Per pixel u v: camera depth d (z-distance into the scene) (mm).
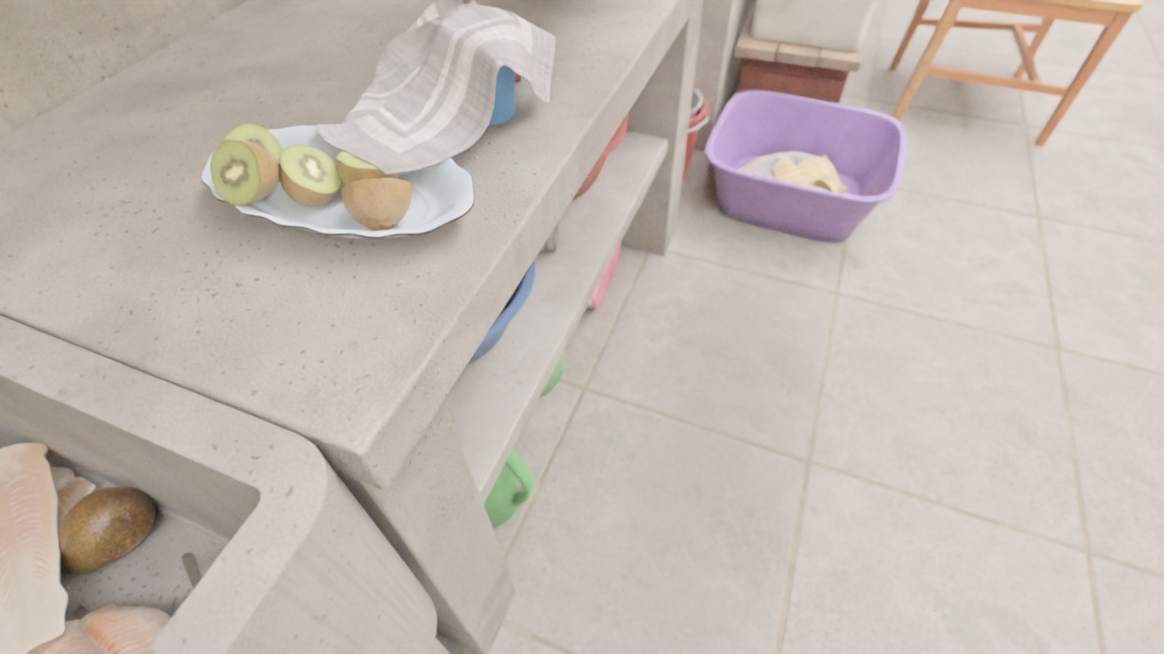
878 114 1710
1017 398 1313
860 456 1233
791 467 1221
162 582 615
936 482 1192
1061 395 1315
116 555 604
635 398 1340
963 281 1546
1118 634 1007
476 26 558
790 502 1173
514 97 631
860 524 1141
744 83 1870
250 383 424
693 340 1444
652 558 1110
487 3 842
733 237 1680
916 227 1686
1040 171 1838
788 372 1375
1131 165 1845
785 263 1606
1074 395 1314
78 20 687
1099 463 1209
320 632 395
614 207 1207
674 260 1626
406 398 420
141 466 499
